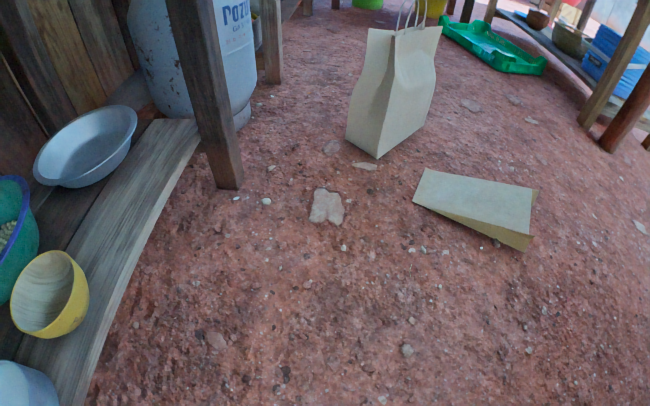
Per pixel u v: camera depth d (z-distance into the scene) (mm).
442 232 579
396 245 563
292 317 474
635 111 635
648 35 3293
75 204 422
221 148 553
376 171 687
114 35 851
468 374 400
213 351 434
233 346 442
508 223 532
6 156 536
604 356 376
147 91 972
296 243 564
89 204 421
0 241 354
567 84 1177
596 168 730
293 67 1053
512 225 526
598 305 444
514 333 436
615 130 736
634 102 627
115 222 398
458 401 375
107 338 434
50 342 277
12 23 352
